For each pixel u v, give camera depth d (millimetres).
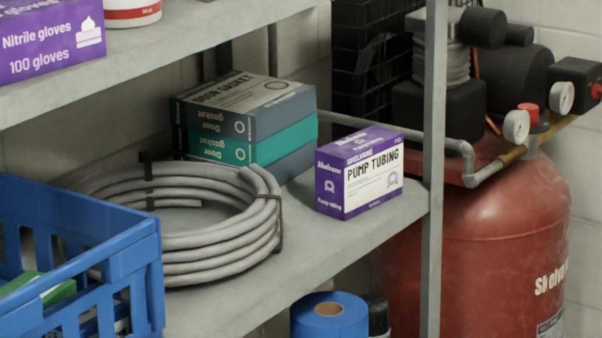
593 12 2744
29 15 1357
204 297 1796
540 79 2555
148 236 1612
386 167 2060
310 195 2109
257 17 1644
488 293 2477
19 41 1356
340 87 2452
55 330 1603
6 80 1356
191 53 1553
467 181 2245
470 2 2905
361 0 2450
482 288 2473
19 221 1769
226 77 2225
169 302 1784
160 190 2054
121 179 2020
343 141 2042
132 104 2197
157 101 2248
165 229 1999
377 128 2092
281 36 2504
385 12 2414
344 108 2478
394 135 2063
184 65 2287
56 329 1601
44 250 1758
